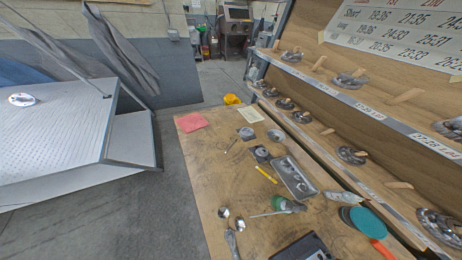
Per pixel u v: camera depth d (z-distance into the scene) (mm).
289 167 576
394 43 274
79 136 709
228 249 400
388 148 353
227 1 2935
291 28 470
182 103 2110
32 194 959
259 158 628
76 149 651
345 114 418
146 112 1692
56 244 917
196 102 2211
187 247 945
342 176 602
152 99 1811
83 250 903
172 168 1369
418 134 220
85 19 913
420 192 329
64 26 909
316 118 524
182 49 1326
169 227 1020
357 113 387
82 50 1063
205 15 3011
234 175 570
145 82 1460
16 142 659
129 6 927
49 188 994
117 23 987
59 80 1206
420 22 238
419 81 265
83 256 883
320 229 450
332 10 345
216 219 453
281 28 493
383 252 402
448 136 206
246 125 804
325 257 376
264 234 431
